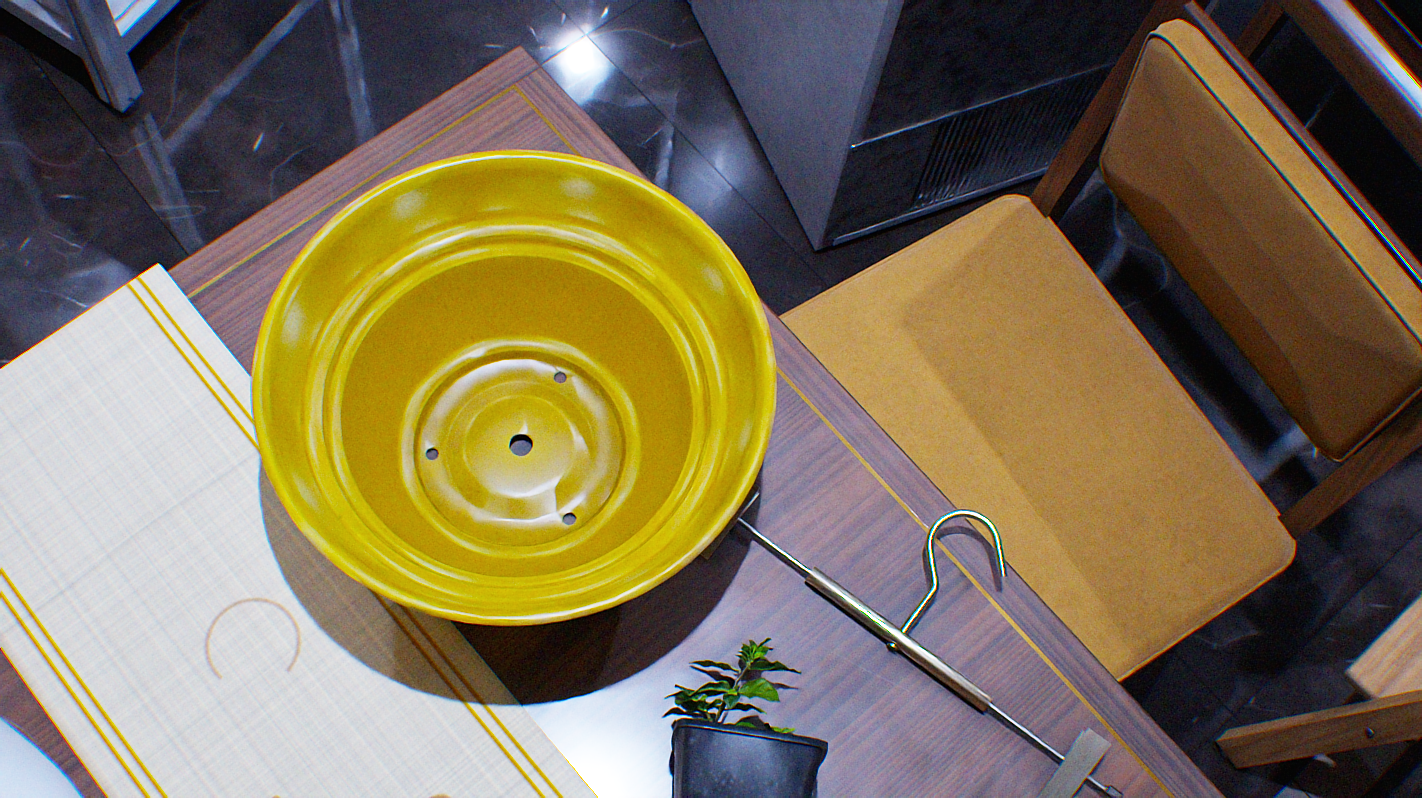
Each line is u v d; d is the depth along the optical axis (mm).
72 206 1992
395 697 1033
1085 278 1517
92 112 2048
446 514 1081
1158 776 1052
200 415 1098
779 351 1152
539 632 1058
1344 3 1161
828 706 1054
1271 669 1876
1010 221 1533
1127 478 1432
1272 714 1855
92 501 1068
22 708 1011
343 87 2090
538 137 1206
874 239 2061
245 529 1069
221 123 2055
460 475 1089
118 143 2033
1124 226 2099
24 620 1032
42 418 1087
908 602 1086
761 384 998
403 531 1023
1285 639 1892
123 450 1084
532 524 1082
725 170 2084
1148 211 1424
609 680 1050
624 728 1038
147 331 1117
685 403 1061
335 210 1169
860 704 1056
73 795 602
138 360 1110
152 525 1065
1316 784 1825
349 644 1044
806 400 1139
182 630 1039
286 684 1031
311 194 1173
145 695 1020
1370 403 1262
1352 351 1238
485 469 1088
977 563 1101
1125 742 1059
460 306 1100
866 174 1888
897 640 1062
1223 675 1869
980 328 1479
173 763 1005
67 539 1056
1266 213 1244
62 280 1952
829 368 1453
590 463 1102
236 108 2066
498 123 1209
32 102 2047
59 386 1096
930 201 2049
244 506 1075
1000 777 1044
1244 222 1277
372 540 986
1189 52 1242
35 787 581
